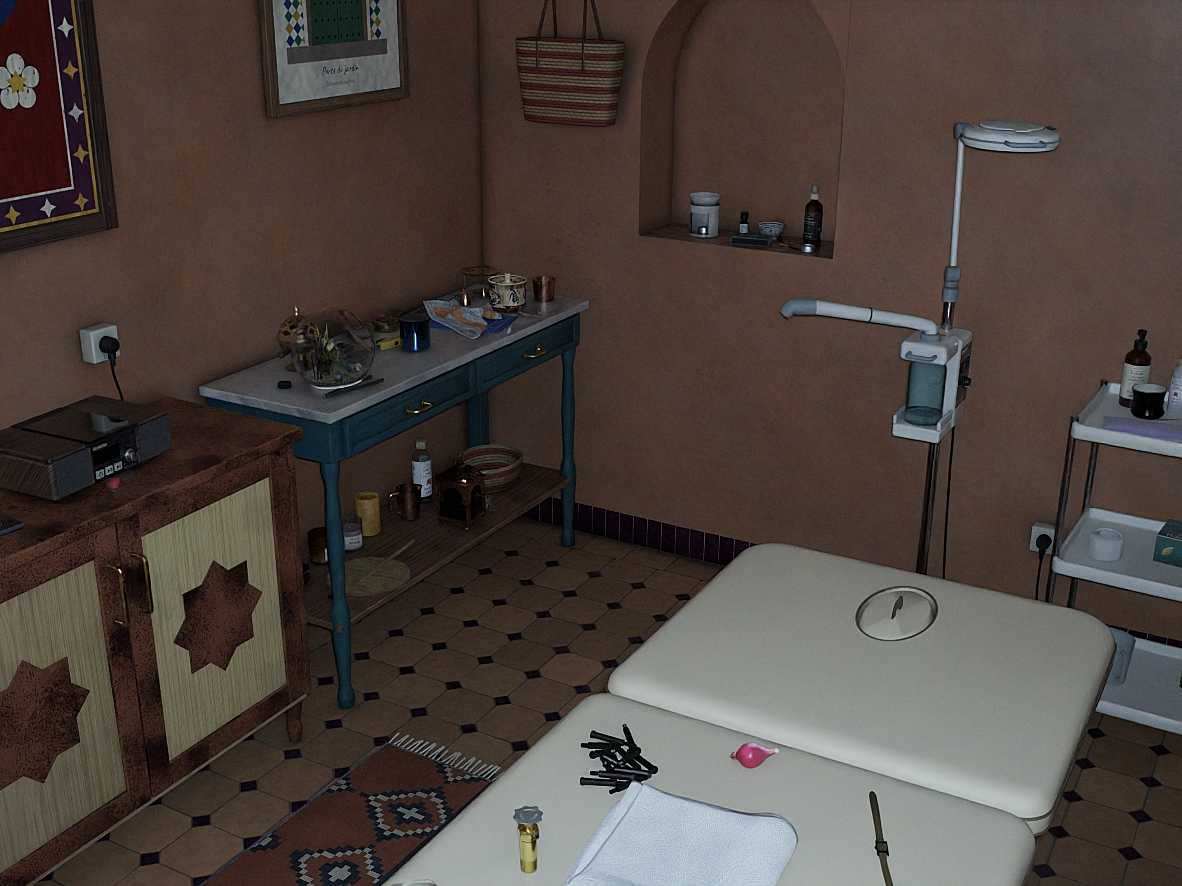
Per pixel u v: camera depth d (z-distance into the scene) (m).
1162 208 3.204
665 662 2.157
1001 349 3.502
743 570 2.475
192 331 3.183
